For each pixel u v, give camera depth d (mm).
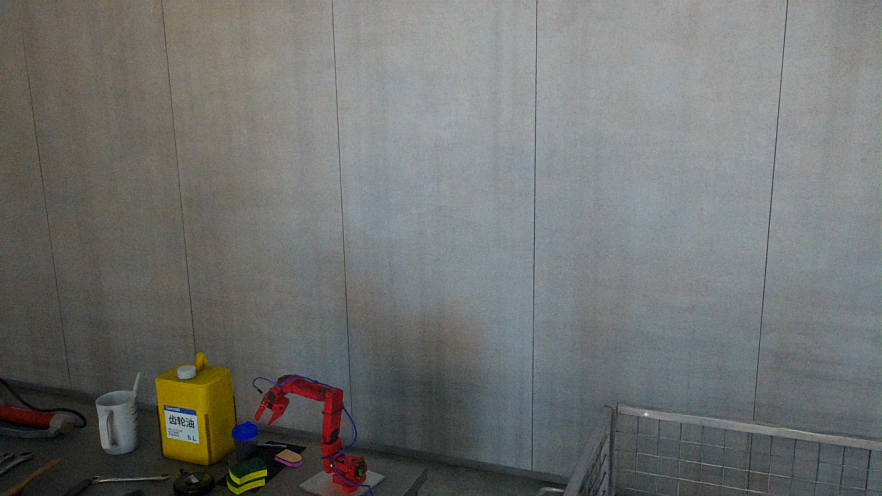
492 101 3522
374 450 4180
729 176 3233
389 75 3672
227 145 4084
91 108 4352
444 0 3497
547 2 3338
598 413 3676
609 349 3586
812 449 3360
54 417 2525
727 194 3251
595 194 3449
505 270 3682
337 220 3948
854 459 3307
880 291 3126
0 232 4825
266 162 4022
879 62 2951
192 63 4048
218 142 4100
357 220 3907
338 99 3795
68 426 2520
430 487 3817
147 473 2284
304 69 3824
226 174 4127
